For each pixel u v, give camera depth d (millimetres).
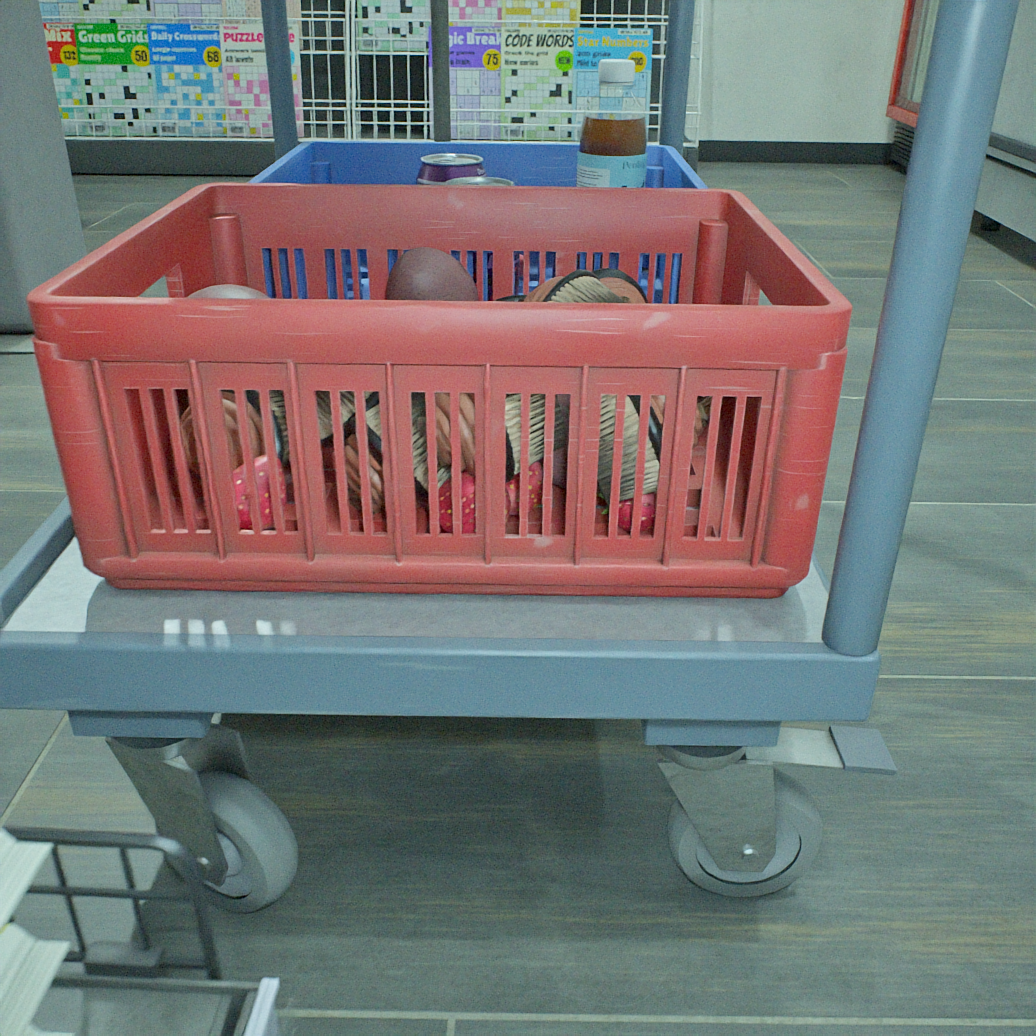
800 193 2599
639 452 462
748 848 574
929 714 759
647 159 974
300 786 685
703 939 579
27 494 1061
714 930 585
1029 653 830
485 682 449
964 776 700
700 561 488
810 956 570
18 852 225
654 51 2848
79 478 464
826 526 1019
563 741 728
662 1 2787
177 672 448
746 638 473
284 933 580
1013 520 1034
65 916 588
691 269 685
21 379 1359
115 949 294
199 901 278
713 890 598
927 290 363
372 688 451
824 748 562
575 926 586
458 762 708
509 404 476
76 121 2657
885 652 829
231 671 447
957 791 687
